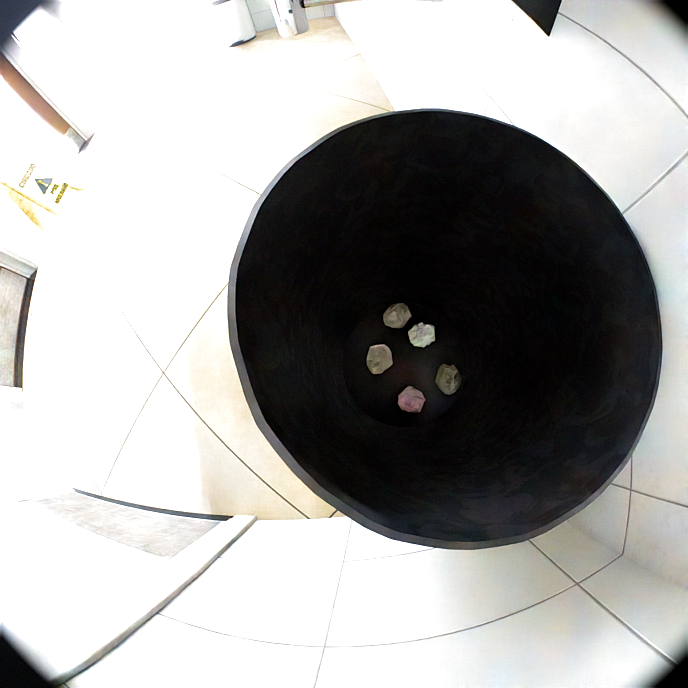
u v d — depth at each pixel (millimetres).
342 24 1063
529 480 162
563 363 242
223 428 625
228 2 746
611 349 169
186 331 684
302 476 120
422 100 546
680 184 84
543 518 109
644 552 121
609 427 136
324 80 888
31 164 532
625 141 122
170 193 808
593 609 107
